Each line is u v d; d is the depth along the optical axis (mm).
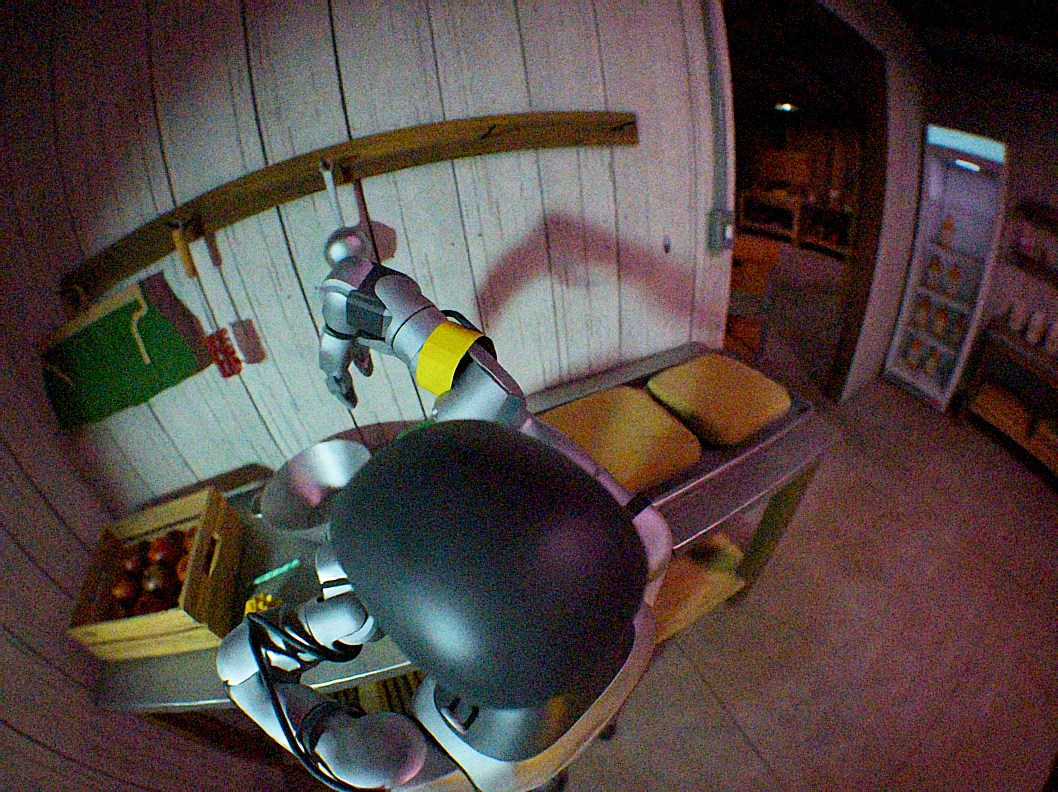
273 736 187
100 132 290
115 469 609
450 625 100
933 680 644
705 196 901
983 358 1319
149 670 378
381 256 698
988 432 1467
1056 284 790
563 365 1005
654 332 1072
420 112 577
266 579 585
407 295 334
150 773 302
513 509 116
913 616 890
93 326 425
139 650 382
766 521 957
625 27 586
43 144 207
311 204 589
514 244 795
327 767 163
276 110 465
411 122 581
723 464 667
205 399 666
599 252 878
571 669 105
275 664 241
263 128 473
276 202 543
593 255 876
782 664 966
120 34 191
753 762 716
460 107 600
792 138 5028
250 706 207
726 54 681
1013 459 1209
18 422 350
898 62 839
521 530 112
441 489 122
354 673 446
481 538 109
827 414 1991
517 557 107
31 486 363
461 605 101
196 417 672
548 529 114
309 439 823
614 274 924
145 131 351
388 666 458
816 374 2356
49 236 315
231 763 582
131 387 519
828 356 2535
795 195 5606
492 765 176
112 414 514
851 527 1335
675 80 694
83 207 343
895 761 490
